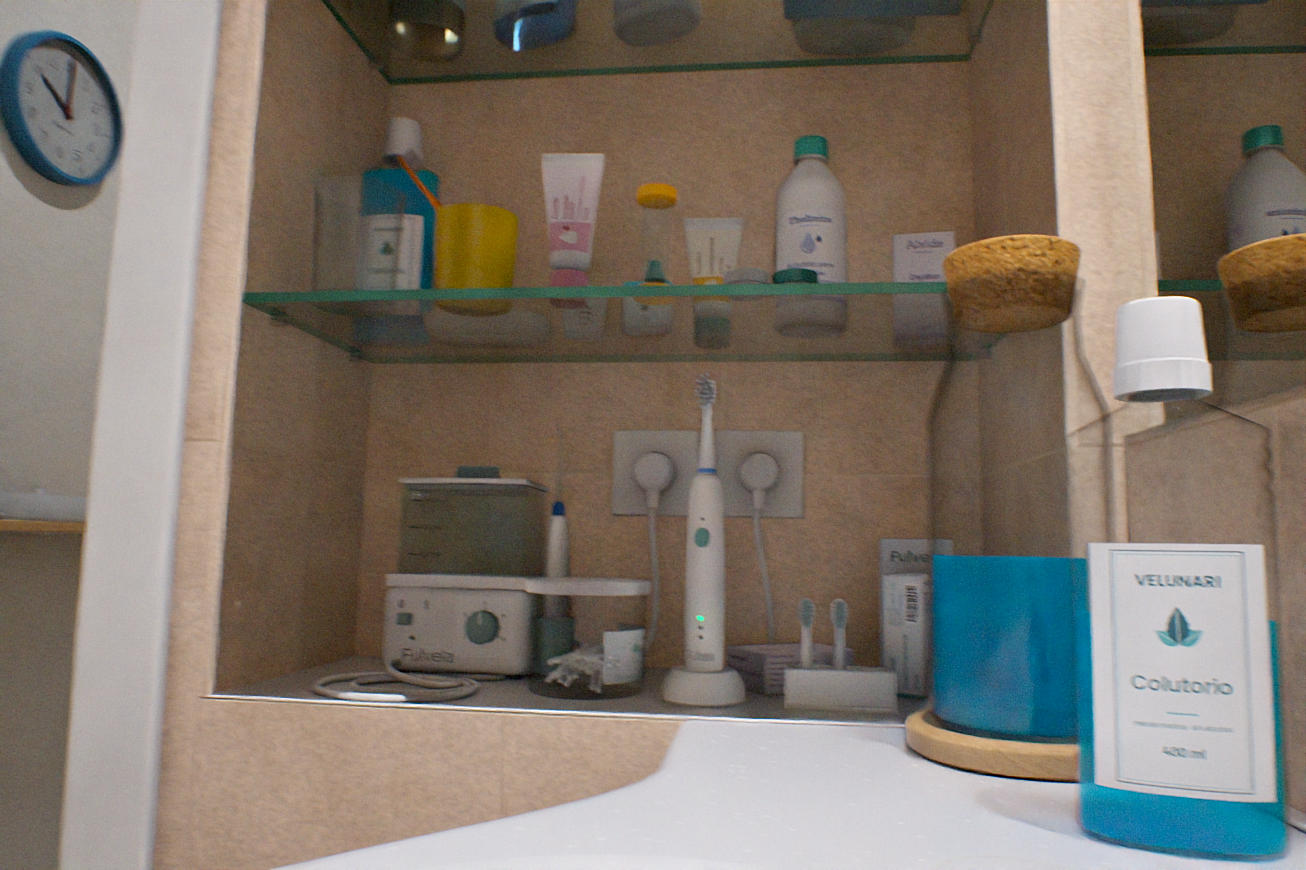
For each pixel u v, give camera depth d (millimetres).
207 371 672
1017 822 384
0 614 1545
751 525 852
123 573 645
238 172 690
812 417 857
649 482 832
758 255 882
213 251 684
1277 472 413
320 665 807
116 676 637
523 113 929
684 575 853
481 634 728
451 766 616
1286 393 405
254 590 702
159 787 638
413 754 620
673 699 650
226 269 680
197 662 646
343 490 853
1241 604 342
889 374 854
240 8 707
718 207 893
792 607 838
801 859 335
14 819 1570
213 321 677
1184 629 347
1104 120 618
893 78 888
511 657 735
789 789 433
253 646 700
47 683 1650
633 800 409
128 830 622
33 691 1617
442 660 741
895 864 331
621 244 900
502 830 362
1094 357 599
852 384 857
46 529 1452
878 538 837
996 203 778
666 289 645
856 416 853
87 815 627
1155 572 354
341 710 629
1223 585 344
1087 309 604
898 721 598
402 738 622
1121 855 342
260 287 708
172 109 687
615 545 864
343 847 617
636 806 400
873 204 875
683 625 848
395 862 323
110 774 628
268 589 722
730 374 871
